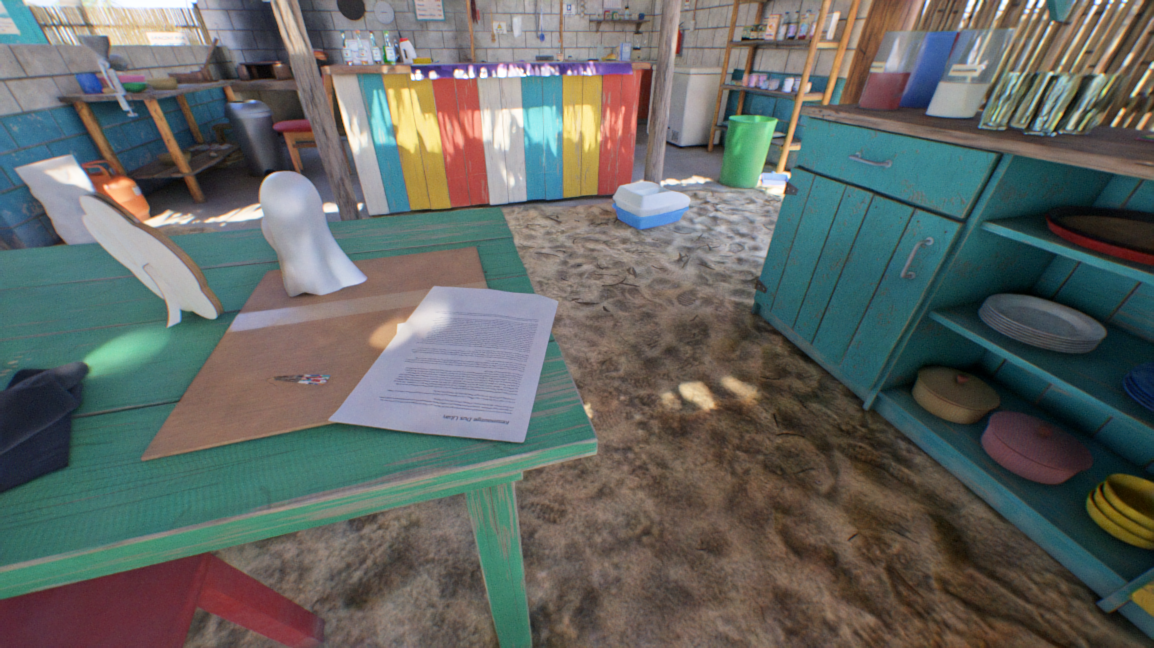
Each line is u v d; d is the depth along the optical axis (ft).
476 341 1.810
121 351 1.783
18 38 14.564
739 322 6.314
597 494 3.909
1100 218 3.436
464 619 3.056
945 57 4.423
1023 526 3.576
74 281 2.318
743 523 3.674
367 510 1.589
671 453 4.311
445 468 1.286
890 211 4.121
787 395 5.010
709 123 16.470
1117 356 3.435
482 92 9.284
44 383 1.410
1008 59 4.278
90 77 9.621
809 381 5.225
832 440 4.432
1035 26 4.058
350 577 3.302
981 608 3.123
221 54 16.960
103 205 1.604
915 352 4.375
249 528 1.186
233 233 2.903
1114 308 3.774
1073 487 3.586
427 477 1.266
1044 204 3.625
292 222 1.955
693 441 4.434
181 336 1.874
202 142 14.076
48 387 1.407
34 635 1.745
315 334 1.861
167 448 1.335
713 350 5.757
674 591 3.217
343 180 8.657
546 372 1.662
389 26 18.567
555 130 10.121
